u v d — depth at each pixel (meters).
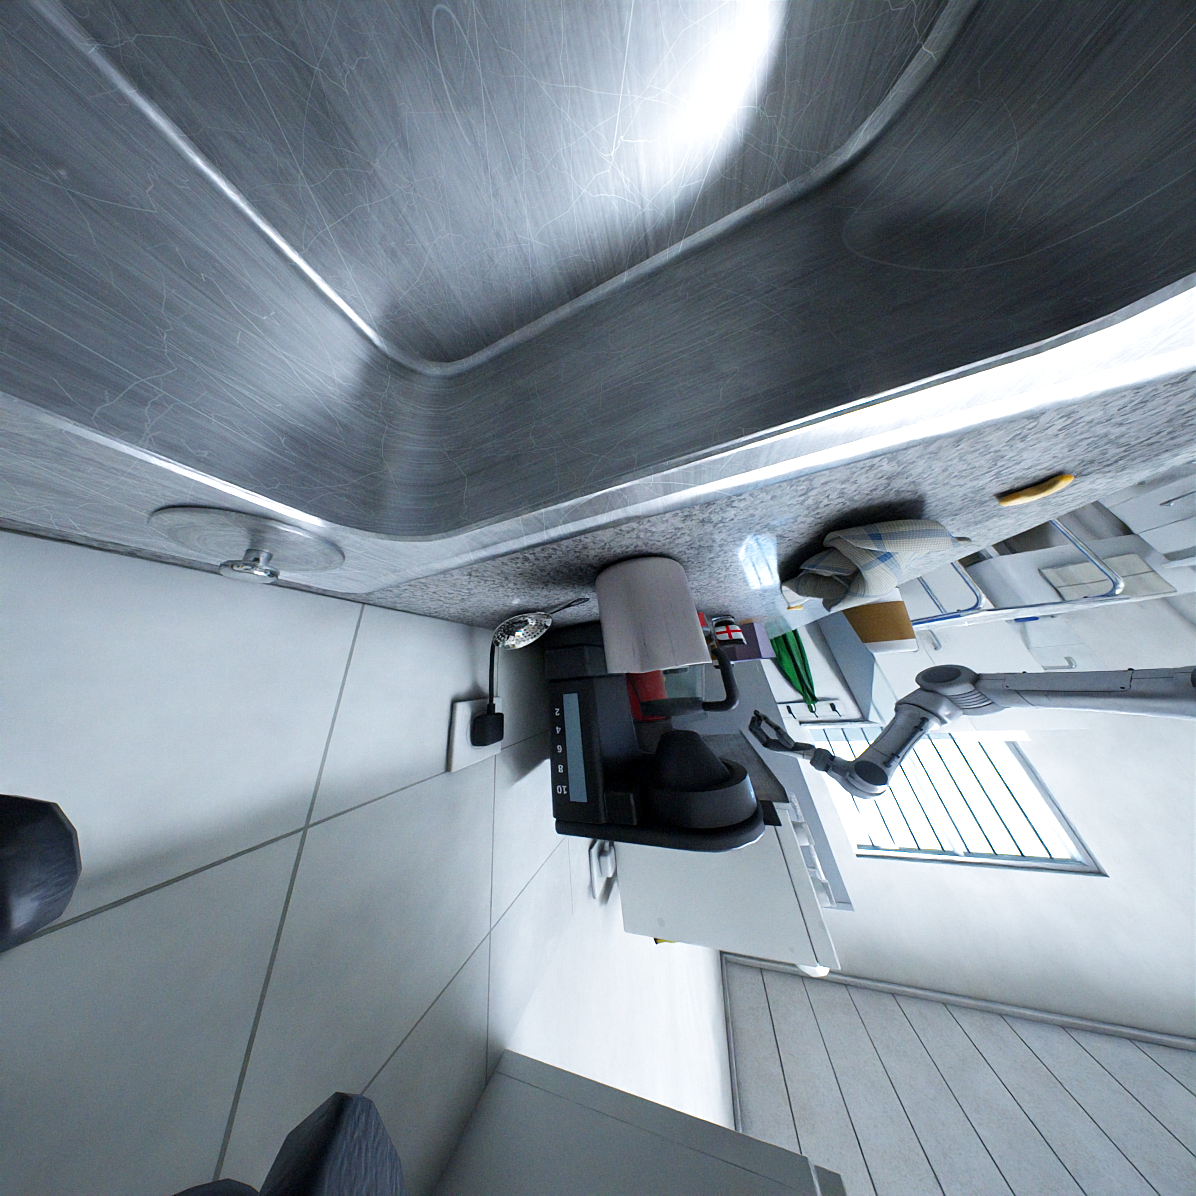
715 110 0.121
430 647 0.315
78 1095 0.111
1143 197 0.081
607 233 0.151
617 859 0.558
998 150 0.102
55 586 0.132
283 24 0.098
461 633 0.364
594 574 0.245
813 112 0.123
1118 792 1.343
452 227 0.144
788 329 0.122
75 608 0.135
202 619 0.170
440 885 0.260
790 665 1.868
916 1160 0.899
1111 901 1.249
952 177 0.110
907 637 0.329
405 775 0.256
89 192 0.095
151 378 0.100
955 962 1.328
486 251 0.153
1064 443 0.136
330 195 0.132
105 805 0.130
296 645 0.208
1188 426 0.133
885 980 1.377
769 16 0.104
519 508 0.147
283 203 0.133
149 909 0.134
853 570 0.212
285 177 0.126
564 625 0.446
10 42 0.086
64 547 0.137
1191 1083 0.997
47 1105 0.106
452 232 0.146
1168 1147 0.879
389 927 0.217
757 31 0.106
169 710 0.152
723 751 0.762
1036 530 1.793
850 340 0.111
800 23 0.106
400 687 0.272
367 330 0.180
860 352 0.108
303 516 0.135
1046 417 0.119
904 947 1.393
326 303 0.163
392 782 0.245
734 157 0.132
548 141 0.124
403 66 0.106
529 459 0.156
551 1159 0.211
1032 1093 1.009
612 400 0.147
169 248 0.109
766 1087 1.085
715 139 0.127
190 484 0.108
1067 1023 1.173
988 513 0.202
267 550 0.145
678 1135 0.216
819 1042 1.198
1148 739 1.368
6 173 0.082
